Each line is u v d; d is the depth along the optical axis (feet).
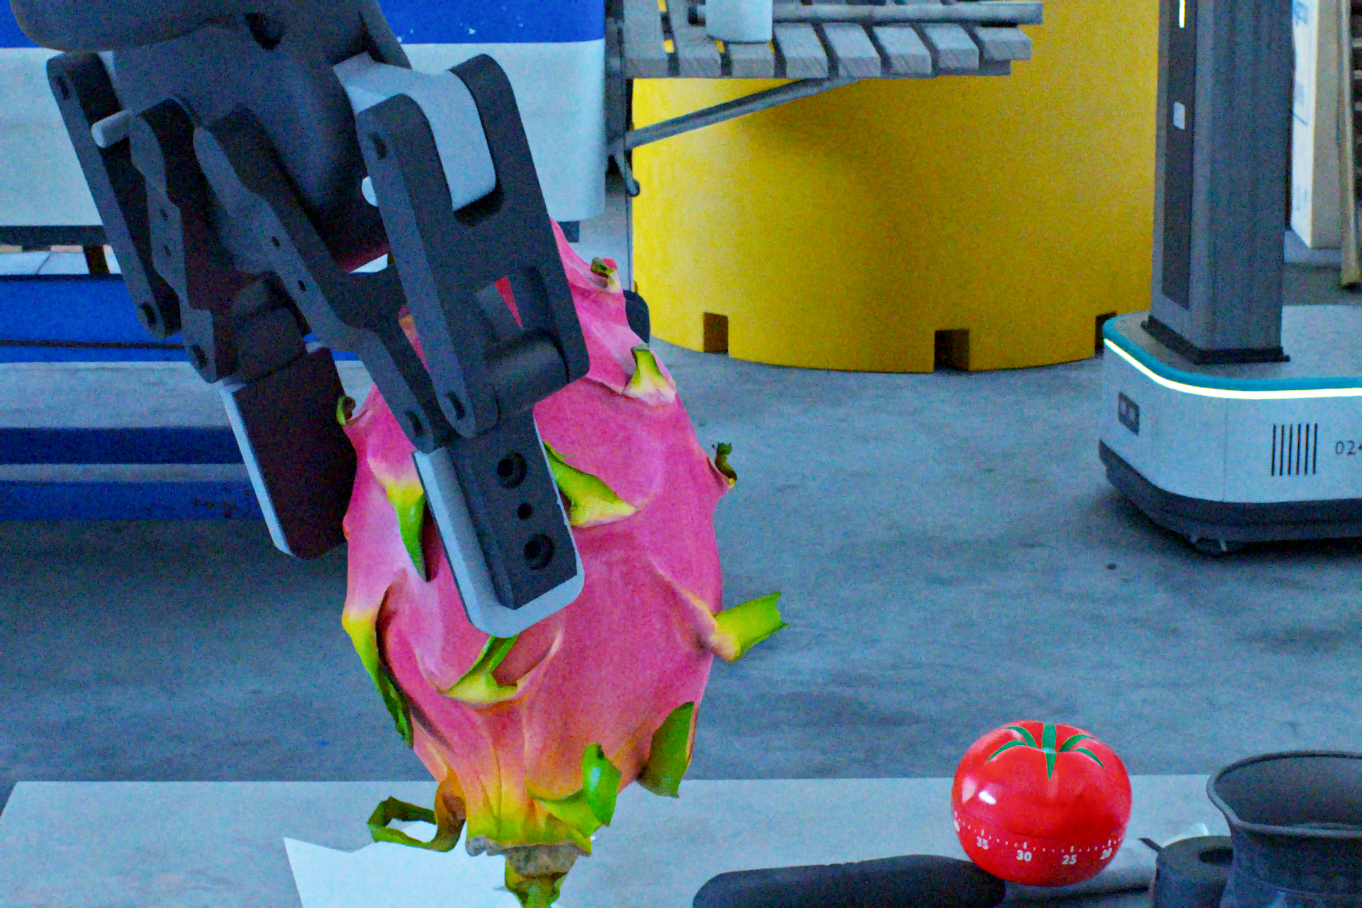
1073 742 4.393
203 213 2.169
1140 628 15.337
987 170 19.931
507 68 13.372
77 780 13.401
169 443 17.310
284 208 2.045
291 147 2.033
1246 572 16.185
